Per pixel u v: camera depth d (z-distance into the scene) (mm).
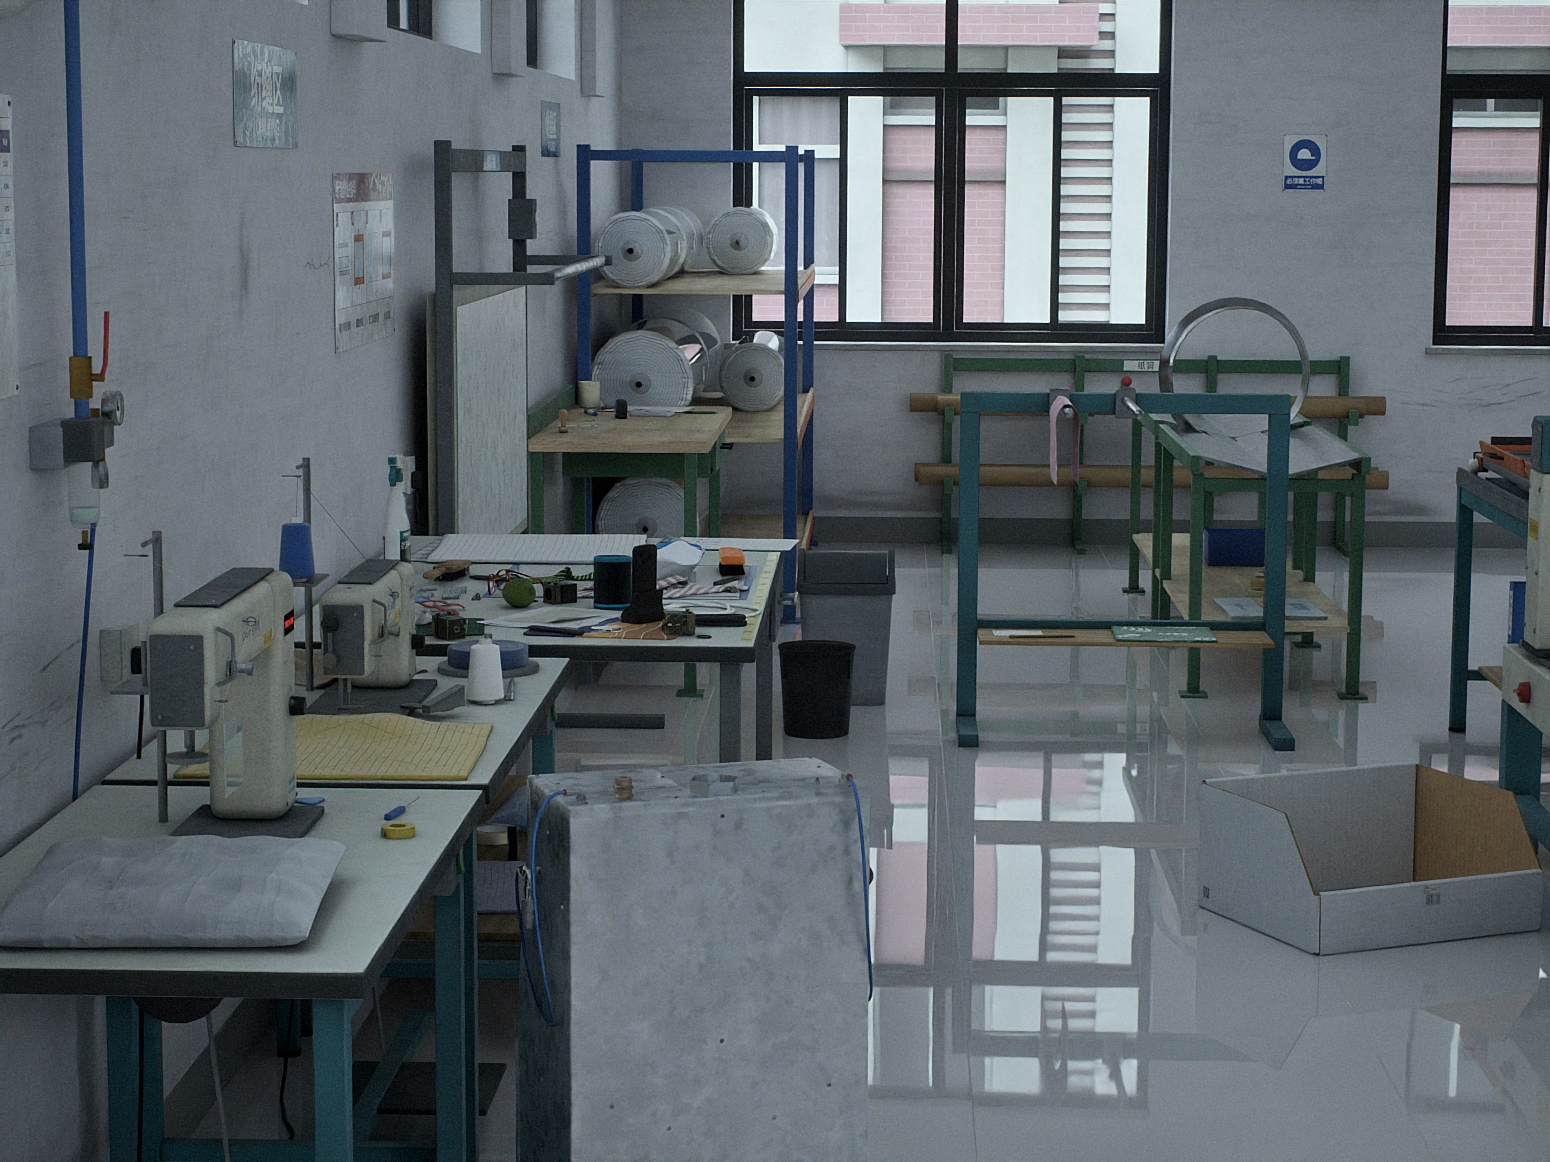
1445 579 12801
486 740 4947
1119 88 13858
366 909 3826
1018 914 7008
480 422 8133
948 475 13590
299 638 5892
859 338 14001
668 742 9087
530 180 10322
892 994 6323
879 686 9710
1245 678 10281
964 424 9206
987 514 13940
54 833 4254
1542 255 13836
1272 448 9179
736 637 5930
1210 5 13598
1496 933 6828
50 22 4430
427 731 4991
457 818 4364
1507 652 7531
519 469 9000
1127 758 8873
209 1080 5524
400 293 7612
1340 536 13819
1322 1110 5556
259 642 4142
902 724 9399
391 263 7449
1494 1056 5900
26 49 4309
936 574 12884
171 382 5197
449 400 7628
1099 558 13440
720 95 13736
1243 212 13713
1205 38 13618
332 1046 3574
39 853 4129
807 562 9695
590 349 11384
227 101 5613
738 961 4317
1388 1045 5971
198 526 5410
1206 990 6365
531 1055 4463
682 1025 4302
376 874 4016
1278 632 9252
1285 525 9208
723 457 11018
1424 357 13767
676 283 11973
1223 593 10616
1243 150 13677
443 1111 4566
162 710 3857
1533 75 13724
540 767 5762
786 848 4319
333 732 4960
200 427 5419
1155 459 11217
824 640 9327
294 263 6257
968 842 7755
